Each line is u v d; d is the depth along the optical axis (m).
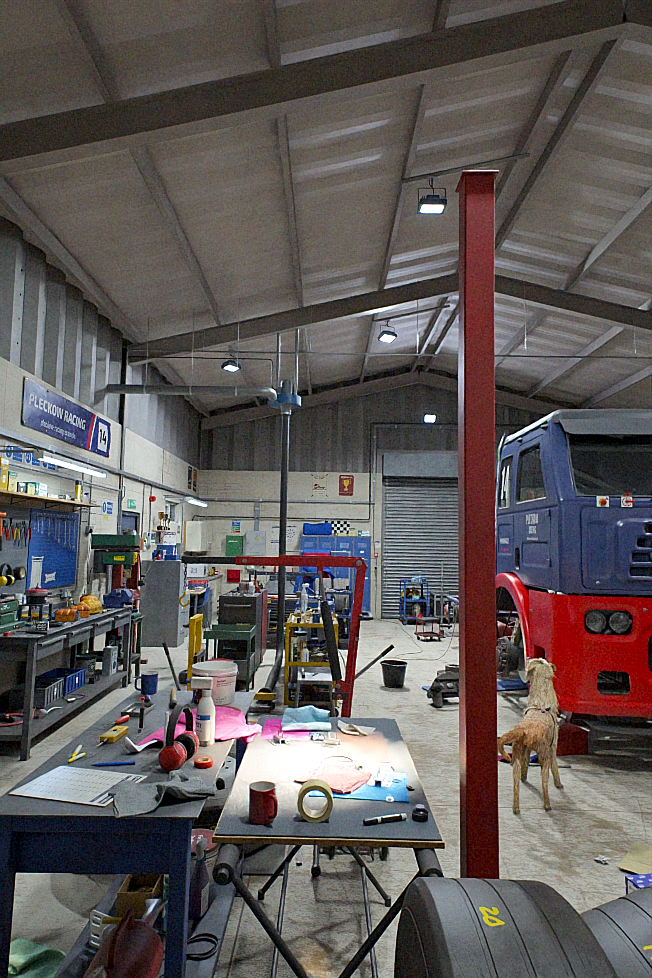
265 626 8.251
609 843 3.513
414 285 8.780
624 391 12.489
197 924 2.438
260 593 7.544
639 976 1.047
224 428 14.040
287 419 8.584
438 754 4.892
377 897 2.922
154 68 4.356
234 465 13.876
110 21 3.933
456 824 3.689
